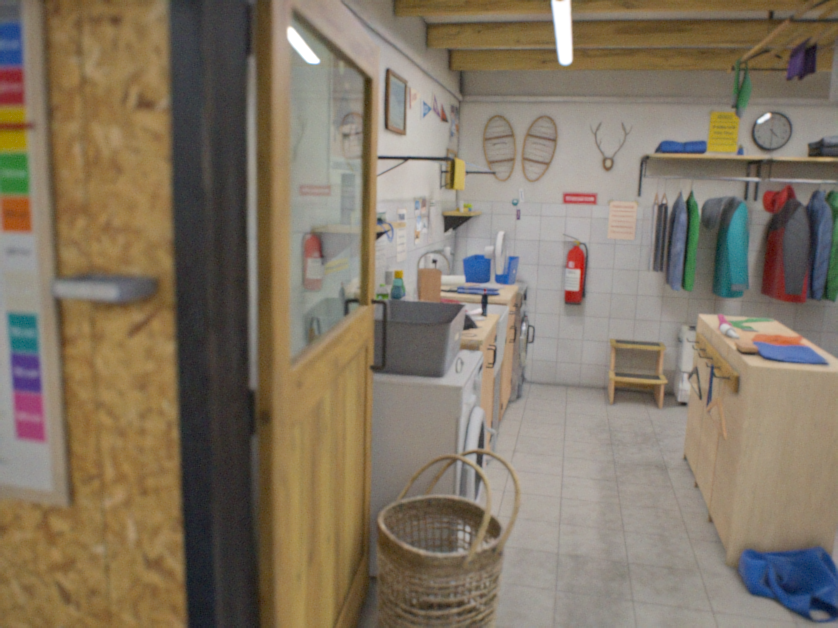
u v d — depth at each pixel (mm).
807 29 2821
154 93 1192
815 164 5111
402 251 4033
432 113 4638
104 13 1190
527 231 5662
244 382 1379
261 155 1332
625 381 5609
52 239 1273
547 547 3105
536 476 3897
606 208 5495
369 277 2402
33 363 1319
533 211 5626
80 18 1205
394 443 2687
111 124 1220
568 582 2823
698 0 3216
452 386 2598
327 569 2013
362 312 2301
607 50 4816
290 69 1401
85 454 1347
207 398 1255
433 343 2647
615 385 5632
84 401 1327
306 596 1784
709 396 3589
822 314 5259
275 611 1494
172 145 1191
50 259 1274
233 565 1381
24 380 1330
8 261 1295
